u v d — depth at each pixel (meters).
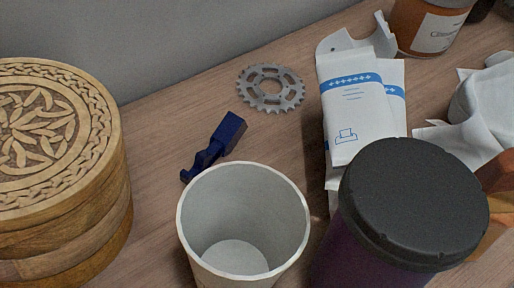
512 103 0.499
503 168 0.327
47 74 0.339
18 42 0.367
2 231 0.280
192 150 0.451
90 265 0.354
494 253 0.423
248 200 0.362
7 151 0.298
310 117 0.493
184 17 0.452
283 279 0.386
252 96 0.502
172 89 0.495
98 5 0.386
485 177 0.343
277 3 0.524
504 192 0.342
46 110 0.322
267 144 0.466
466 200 0.280
